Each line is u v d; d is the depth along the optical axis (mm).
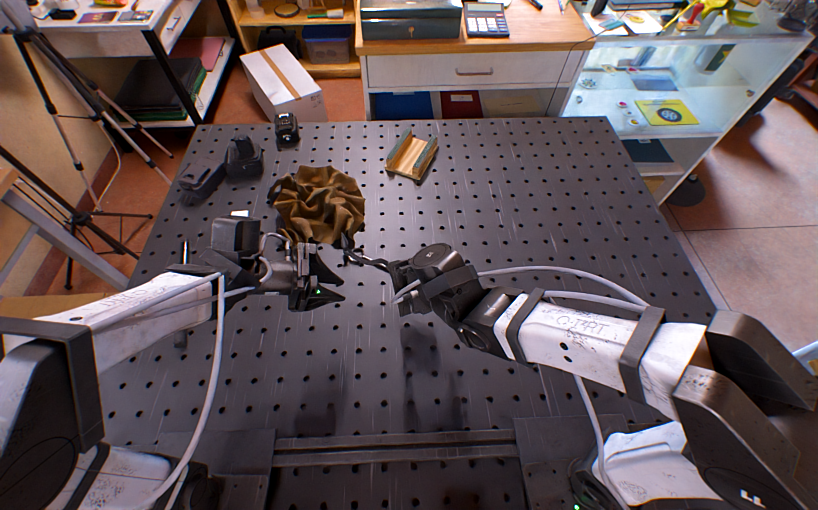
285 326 762
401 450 599
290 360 722
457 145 1085
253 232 532
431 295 462
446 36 1122
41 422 251
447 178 1007
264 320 770
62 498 290
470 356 727
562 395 686
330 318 772
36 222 1039
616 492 420
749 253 1822
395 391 689
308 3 2420
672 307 789
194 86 2194
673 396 242
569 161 1047
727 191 2060
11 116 1570
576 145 1086
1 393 238
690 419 244
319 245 879
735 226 1918
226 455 589
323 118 2244
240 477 563
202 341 743
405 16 1069
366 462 611
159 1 1729
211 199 962
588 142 1094
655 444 352
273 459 591
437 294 457
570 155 1066
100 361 311
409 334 753
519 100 1504
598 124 1142
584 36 1147
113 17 1626
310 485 605
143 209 1975
